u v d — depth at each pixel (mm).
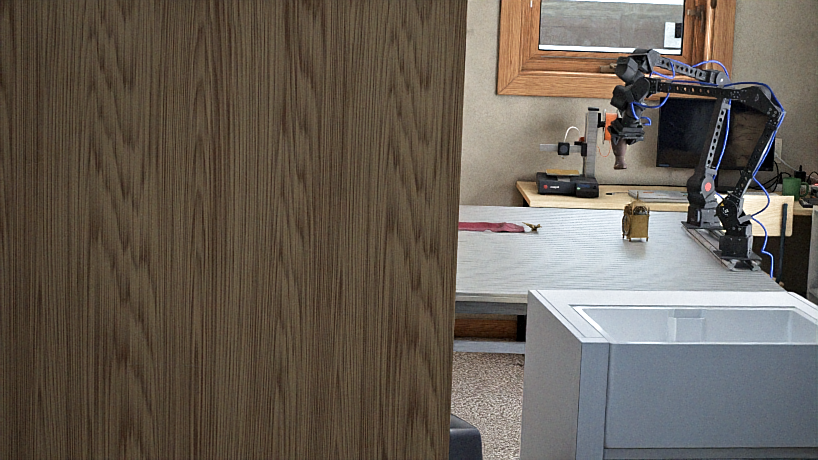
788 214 7369
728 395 4367
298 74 1496
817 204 7249
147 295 1478
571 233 6546
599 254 6120
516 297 5382
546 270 5781
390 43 1522
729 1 8085
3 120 1410
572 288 5493
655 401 4344
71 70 1423
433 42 1537
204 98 1469
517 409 7042
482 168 8188
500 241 6312
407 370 1579
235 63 1474
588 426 4340
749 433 4391
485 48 8099
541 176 7902
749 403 4378
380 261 1552
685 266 5951
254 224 1503
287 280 1522
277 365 1531
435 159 1556
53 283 1446
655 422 4353
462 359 7854
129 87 1443
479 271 5720
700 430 4372
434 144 1553
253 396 1528
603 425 4345
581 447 4346
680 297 4905
